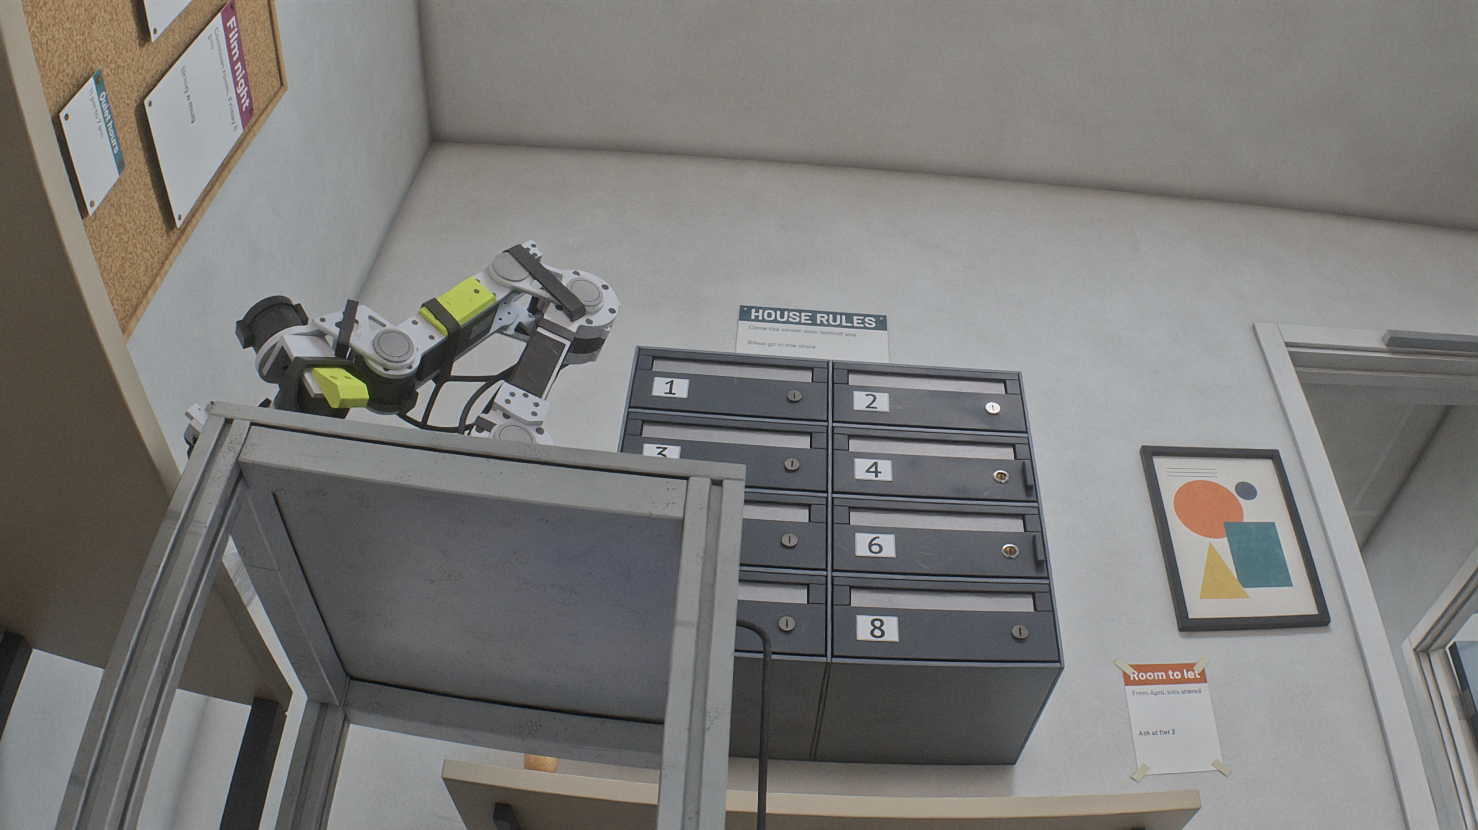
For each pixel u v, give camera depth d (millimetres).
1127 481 2089
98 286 650
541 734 1019
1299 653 1804
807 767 1592
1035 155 2756
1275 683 1755
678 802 614
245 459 753
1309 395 2515
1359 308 2564
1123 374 2313
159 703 609
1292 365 2360
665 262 2443
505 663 988
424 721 1005
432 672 1007
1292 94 2630
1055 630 1477
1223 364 2365
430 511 781
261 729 940
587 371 2174
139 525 789
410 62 2463
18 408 702
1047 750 1644
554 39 2540
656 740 1036
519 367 1094
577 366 2181
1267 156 2750
